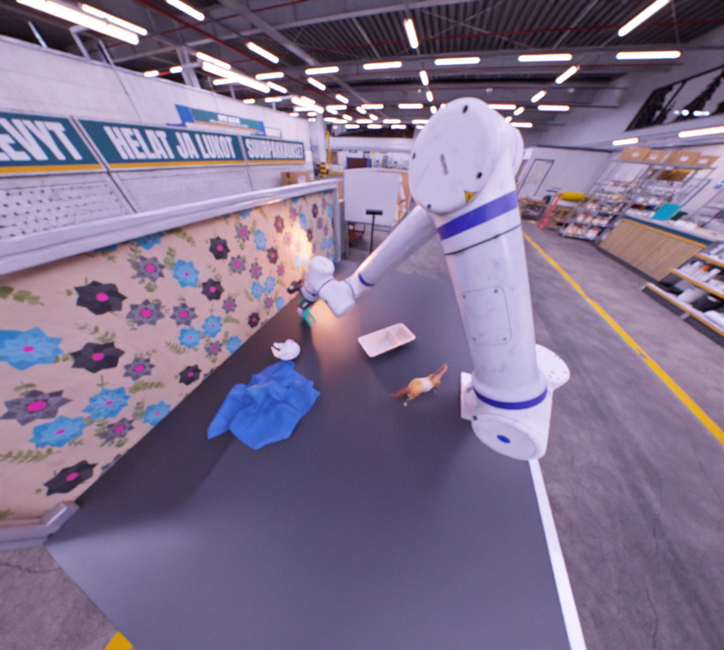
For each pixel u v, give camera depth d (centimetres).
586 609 85.2
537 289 319.3
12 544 37.6
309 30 729.7
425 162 27.3
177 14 642.2
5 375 34.1
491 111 20.9
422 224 48.1
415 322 107.3
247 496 50.7
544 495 52.7
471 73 838.2
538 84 931.9
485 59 801.7
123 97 229.9
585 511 111.8
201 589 38.8
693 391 178.1
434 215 33.6
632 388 178.7
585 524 107.4
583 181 936.5
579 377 186.7
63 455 44.0
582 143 1058.2
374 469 56.6
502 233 28.1
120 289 46.2
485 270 31.1
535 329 240.0
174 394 66.4
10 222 71.6
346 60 951.8
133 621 35.3
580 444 140.3
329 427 65.1
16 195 71.2
